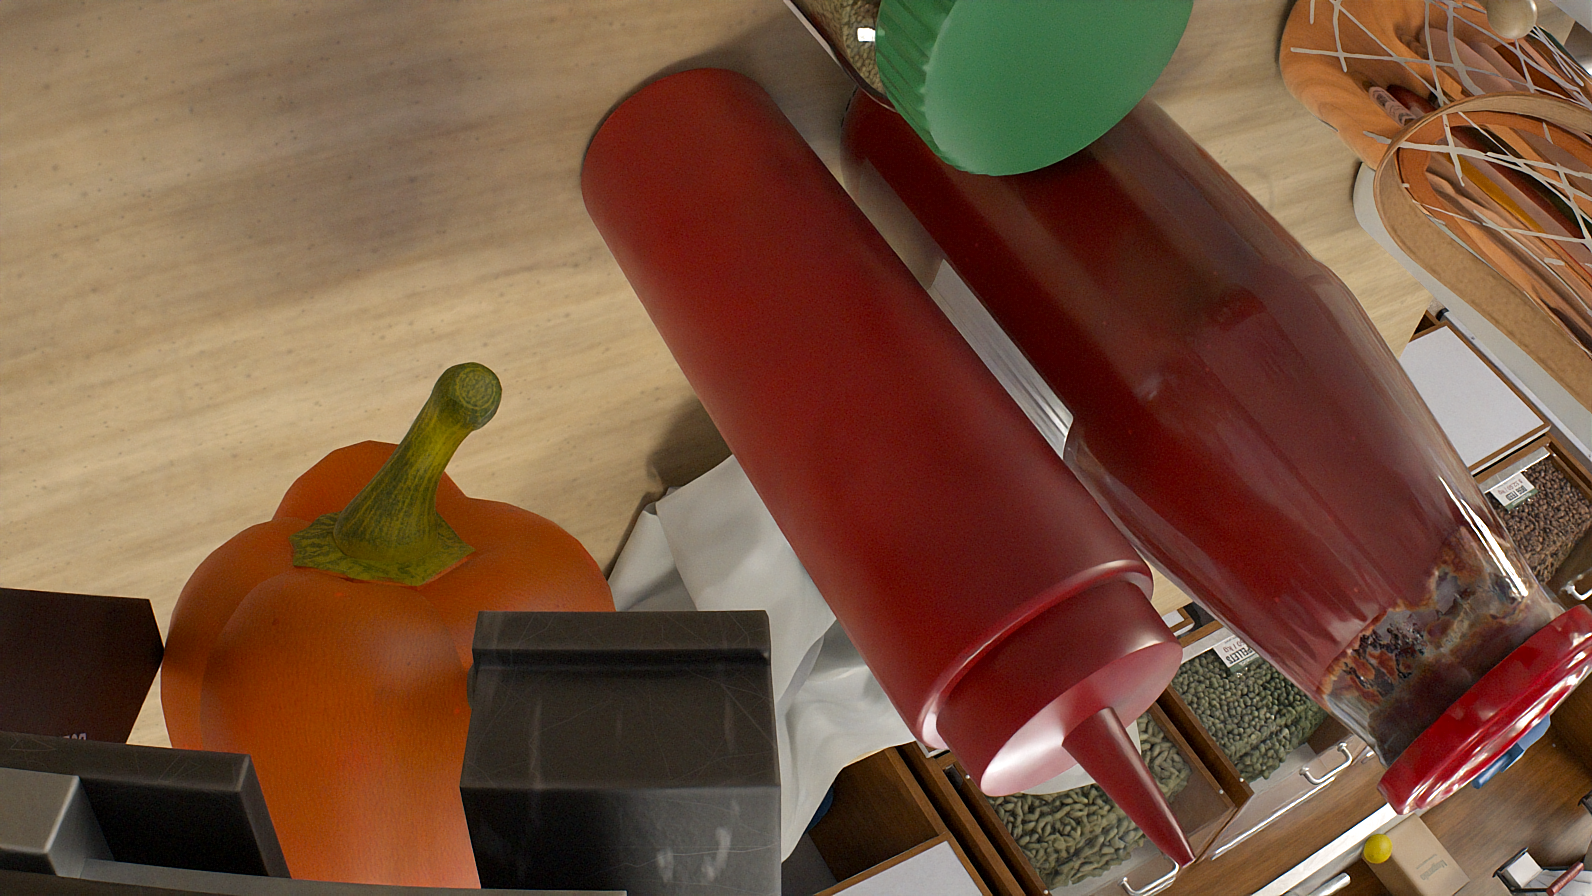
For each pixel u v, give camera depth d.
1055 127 0.279
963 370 0.273
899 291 0.286
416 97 0.291
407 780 0.170
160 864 0.090
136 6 0.238
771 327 0.277
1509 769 2.785
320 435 0.340
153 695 0.367
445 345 0.345
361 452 0.221
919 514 0.248
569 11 0.299
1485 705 0.237
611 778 0.099
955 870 1.864
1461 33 0.401
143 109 0.253
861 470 0.256
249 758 0.091
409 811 0.171
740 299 0.284
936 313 0.288
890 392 0.263
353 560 0.192
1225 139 0.479
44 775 0.084
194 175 0.270
